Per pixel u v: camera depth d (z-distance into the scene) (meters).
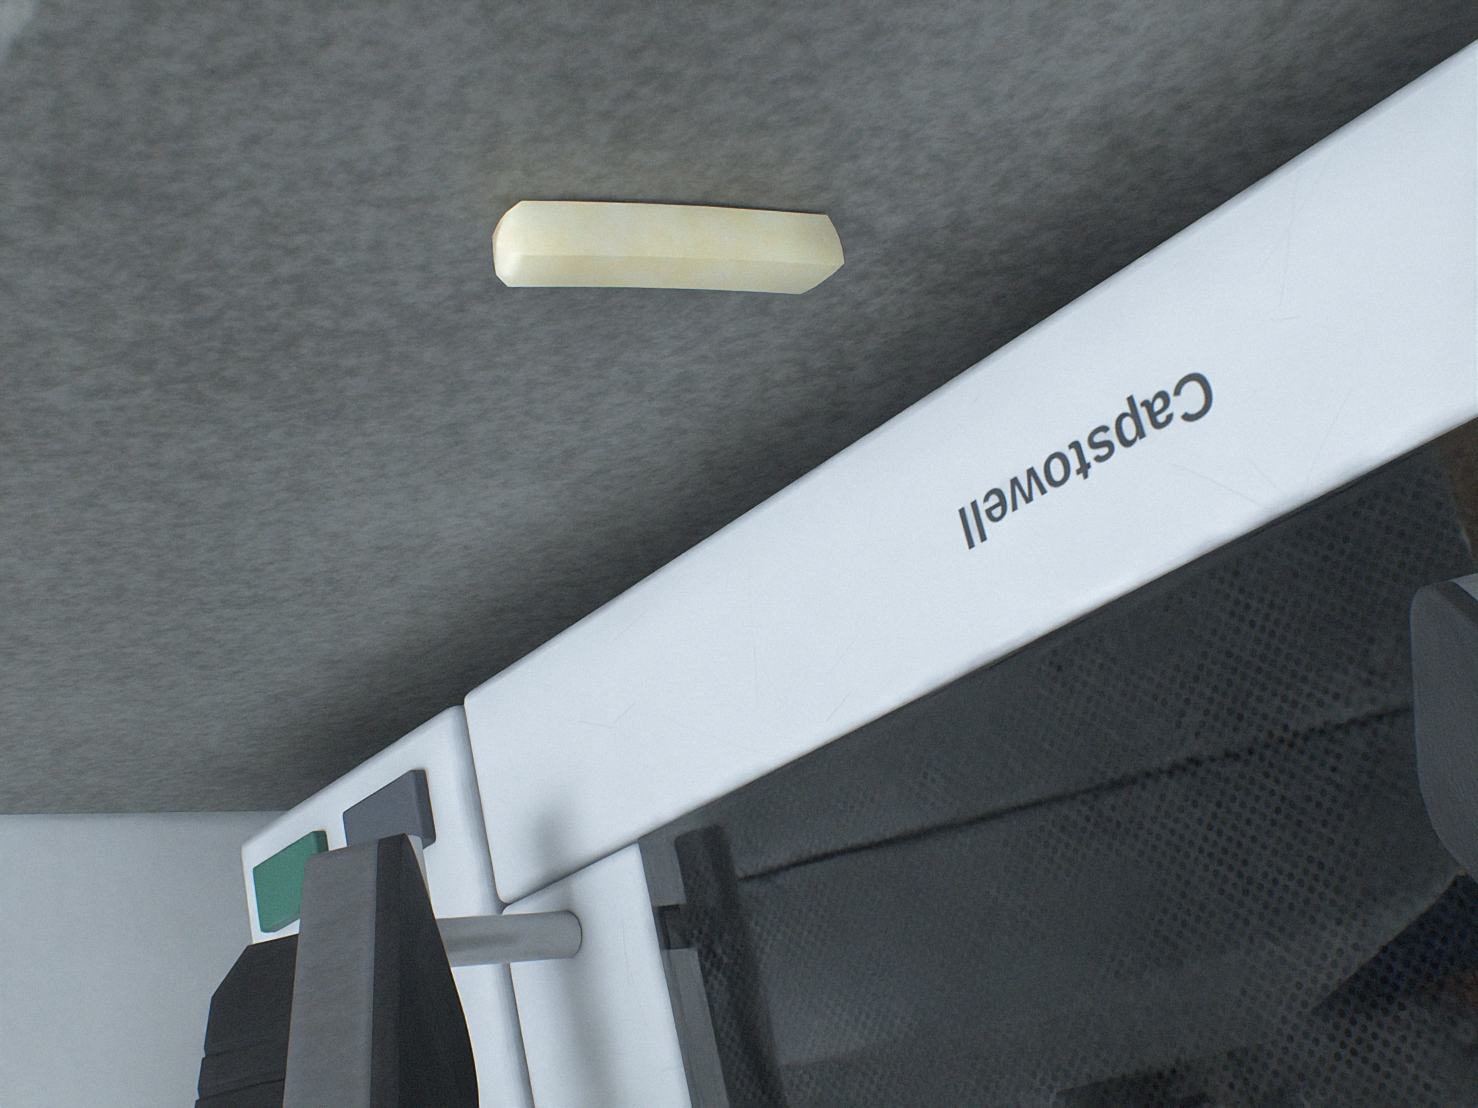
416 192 0.269
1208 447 0.288
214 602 0.391
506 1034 0.411
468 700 0.429
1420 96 0.266
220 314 0.287
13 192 0.248
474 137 0.259
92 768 0.472
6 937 0.502
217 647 0.414
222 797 0.519
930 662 0.327
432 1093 0.121
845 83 0.266
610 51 0.248
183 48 0.229
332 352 0.306
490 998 0.415
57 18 0.219
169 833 0.543
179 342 0.292
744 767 0.360
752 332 0.331
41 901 0.512
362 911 0.126
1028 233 0.319
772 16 0.248
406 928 0.126
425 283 0.292
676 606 0.378
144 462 0.327
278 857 0.480
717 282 0.290
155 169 0.250
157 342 0.291
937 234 0.312
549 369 0.327
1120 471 0.300
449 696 0.480
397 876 0.129
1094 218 0.319
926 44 0.262
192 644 0.410
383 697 0.469
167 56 0.230
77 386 0.298
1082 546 0.305
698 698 0.371
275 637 0.416
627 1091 0.378
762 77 0.261
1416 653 0.144
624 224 0.280
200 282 0.278
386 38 0.236
